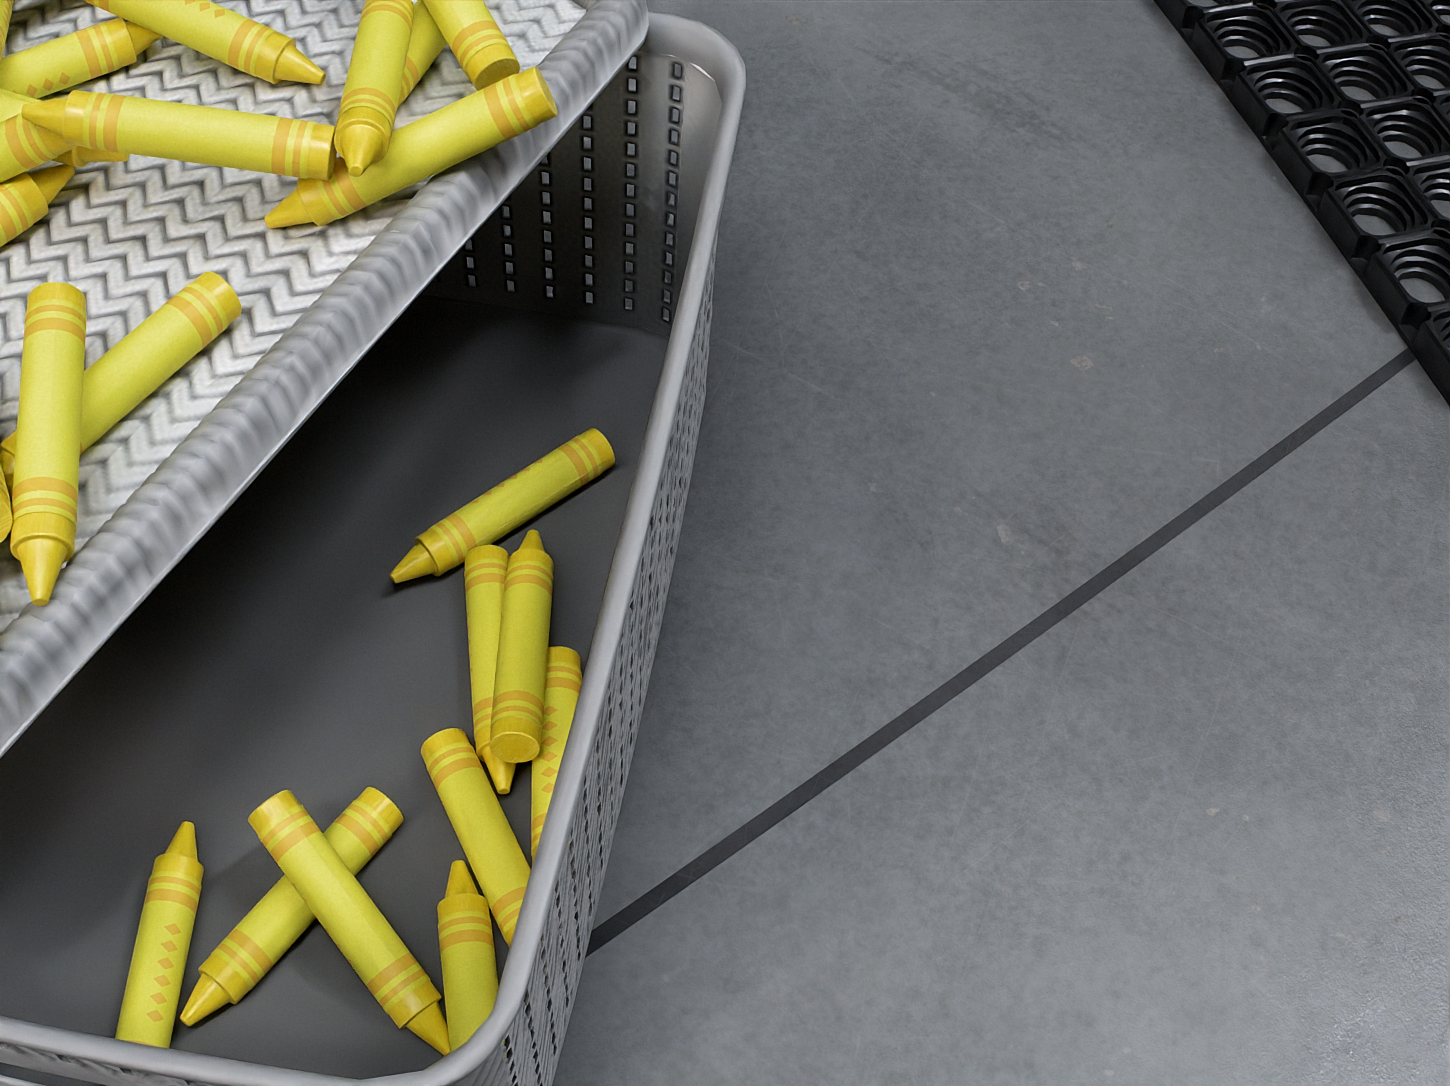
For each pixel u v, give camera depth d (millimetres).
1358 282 720
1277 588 625
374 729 585
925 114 778
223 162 494
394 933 522
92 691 592
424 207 506
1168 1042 524
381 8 530
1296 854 562
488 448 657
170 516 442
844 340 695
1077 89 791
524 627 575
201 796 569
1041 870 559
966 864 560
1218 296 713
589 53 552
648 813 570
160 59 570
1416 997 532
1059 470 657
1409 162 743
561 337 691
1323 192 743
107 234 519
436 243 508
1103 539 638
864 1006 531
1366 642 612
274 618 611
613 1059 520
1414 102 768
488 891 537
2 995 525
